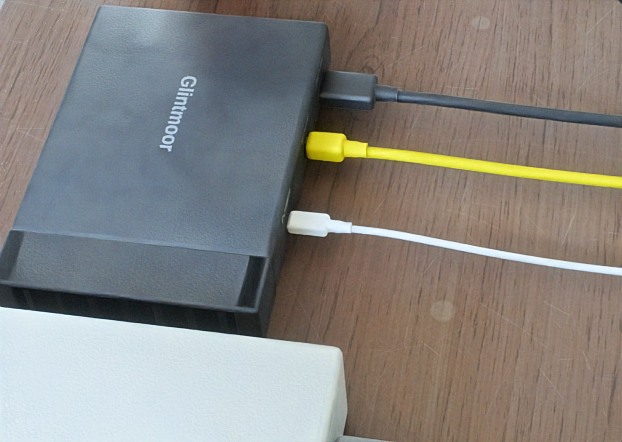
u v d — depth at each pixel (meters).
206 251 0.632
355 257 0.666
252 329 0.622
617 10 0.759
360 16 0.770
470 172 0.694
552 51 0.743
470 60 0.743
